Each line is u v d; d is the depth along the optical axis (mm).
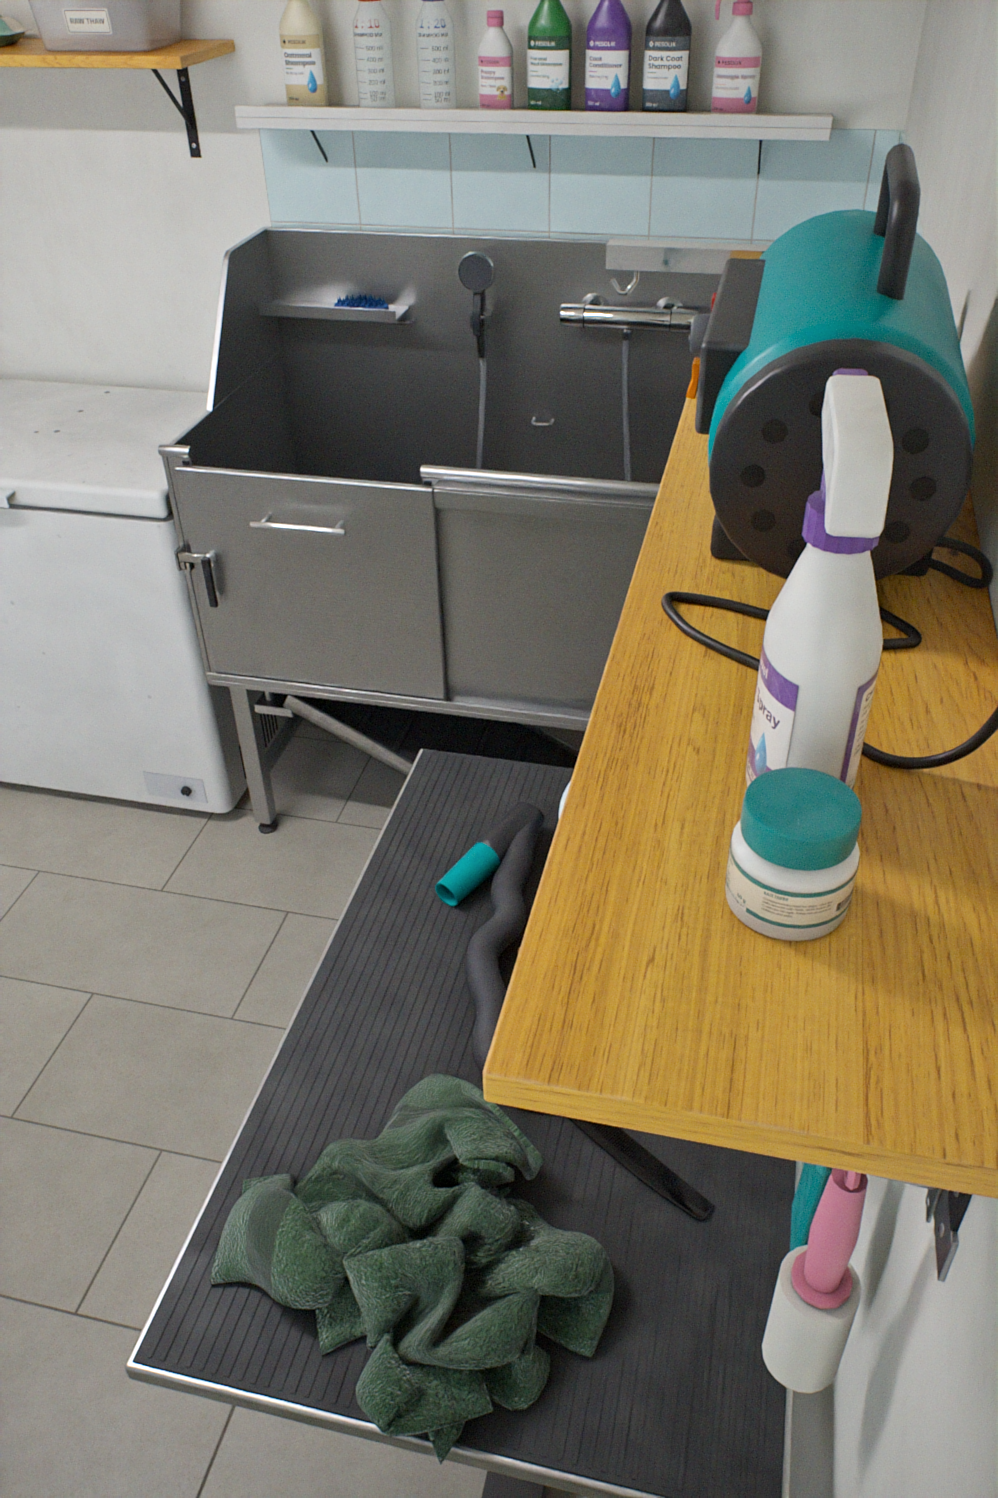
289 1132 1187
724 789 634
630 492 1973
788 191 2210
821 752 571
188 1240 1100
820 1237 740
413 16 2190
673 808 622
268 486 2114
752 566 830
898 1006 513
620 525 2020
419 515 2076
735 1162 1150
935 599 789
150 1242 1931
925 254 866
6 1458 1673
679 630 764
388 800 2823
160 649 2474
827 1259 746
